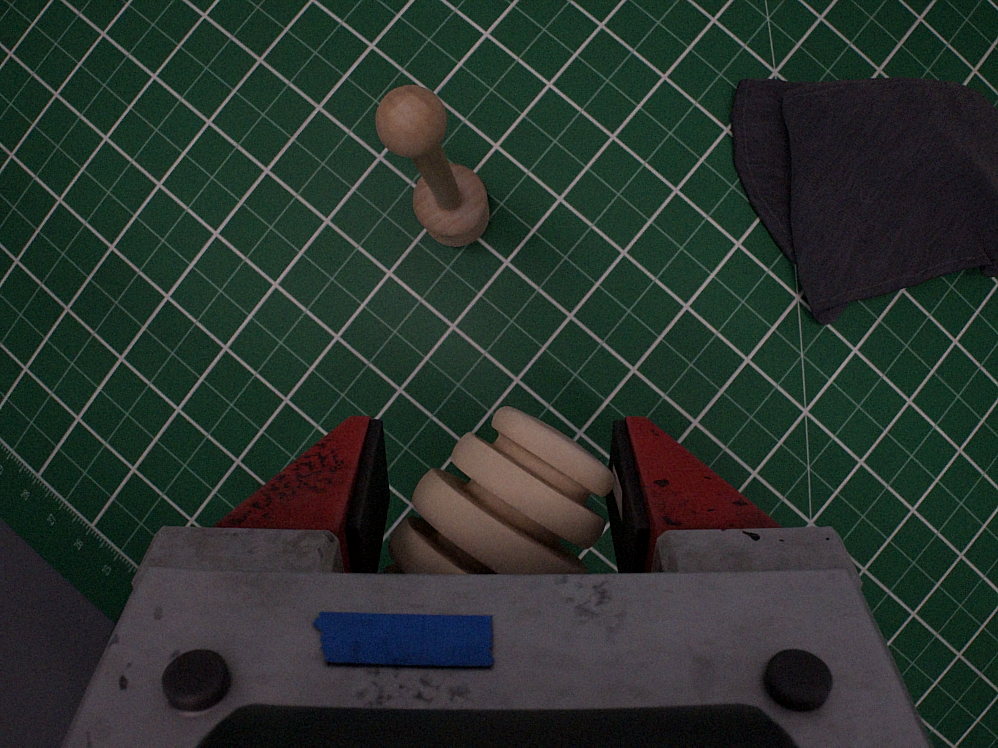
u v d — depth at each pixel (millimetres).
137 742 60
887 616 240
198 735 61
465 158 232
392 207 233
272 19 230
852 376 236
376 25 230
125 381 236
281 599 75
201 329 235
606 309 235
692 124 232
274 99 231
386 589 76
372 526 119
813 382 236
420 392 236
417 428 237
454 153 232
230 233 233
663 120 232
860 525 238
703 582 77
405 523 123
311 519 105
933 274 219
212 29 230
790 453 237
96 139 232
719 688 66
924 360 236
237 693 65
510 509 119
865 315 235
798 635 71
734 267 234
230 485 238
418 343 235
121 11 229
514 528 117
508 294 235
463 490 123
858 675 67
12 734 245
